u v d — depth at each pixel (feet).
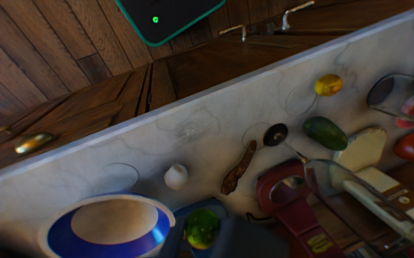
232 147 1.101
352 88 1.118
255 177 1.324
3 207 0.888
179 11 2.437
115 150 0.892
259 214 1.633
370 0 1.931
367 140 1.359
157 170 1.033
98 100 1.858
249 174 1.286
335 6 2.276
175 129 0.923
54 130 1.400
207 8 2.508
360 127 1.357
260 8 3.454
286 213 1.435
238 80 0.924
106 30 2.986
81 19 2.828
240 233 0.208
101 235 1.013
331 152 1.426
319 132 1.036
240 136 1.071
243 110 0.978
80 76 3.228
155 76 1.879
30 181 0.855
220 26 3.427
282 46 1.426
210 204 1.221
